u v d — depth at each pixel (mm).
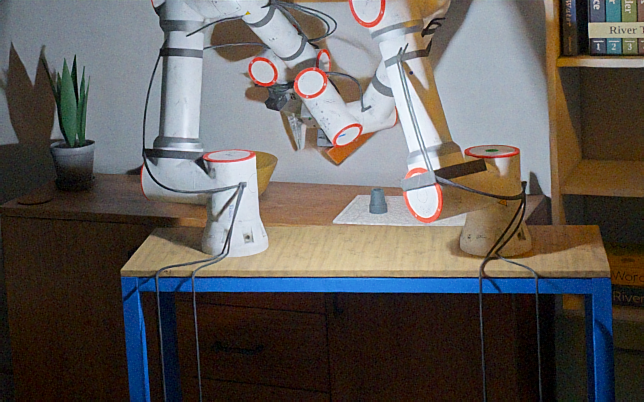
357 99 3772
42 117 4210
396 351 3390
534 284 2858
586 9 3334
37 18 4162
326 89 3272
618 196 3485
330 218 3477
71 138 3925
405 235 3151
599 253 2935
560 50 3263
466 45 3620
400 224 3373
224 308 3573
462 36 3621
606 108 3463
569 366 3284
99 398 3781
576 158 3441
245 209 3080
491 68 3602
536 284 2819
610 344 2845
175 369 3358
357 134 3257
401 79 2908
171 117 3159
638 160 3451
